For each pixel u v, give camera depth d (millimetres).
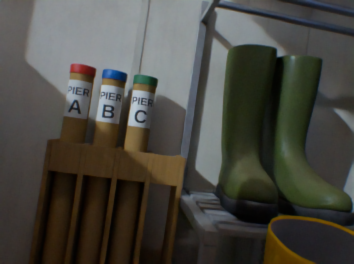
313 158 909
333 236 400
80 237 730
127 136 752
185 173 833
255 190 529
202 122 860
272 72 705
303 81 713
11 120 786
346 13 712
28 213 791
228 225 506
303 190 613
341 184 922
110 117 733
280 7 898
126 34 831
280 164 716
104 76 739
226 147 718
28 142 792
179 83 852
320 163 912
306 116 725
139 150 744
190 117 836
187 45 856
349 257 373
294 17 796
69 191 722
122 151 714
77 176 738
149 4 841
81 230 731
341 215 550
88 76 733
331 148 918
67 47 808
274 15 788
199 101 860
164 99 845
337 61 923
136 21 835
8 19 787
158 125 842
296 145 719
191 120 836
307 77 713
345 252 381
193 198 715
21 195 789
